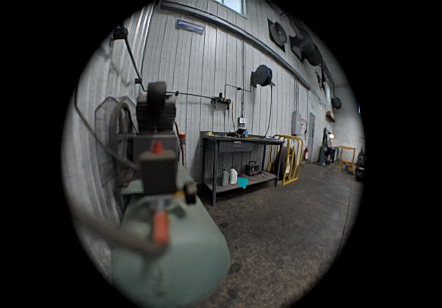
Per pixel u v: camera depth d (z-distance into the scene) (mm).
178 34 1297
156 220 172
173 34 1273
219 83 1784
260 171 2446
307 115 3480
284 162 2321
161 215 186
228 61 1769
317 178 2635
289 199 1706
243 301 476
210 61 1635
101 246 308
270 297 470
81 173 262
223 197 1819
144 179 249
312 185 2198
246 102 2101
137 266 208
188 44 1416
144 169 246
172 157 273
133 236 110
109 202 478
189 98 1629
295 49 2658
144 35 958
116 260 208
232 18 1586
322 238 829
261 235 1046
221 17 1493
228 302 477
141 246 110
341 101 5305
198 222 354
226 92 1856
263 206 1565
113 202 511
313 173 3093
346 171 3087
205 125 1824
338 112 5700
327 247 705
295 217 1254
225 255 353
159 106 433
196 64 1553
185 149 1752
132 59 579
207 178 2021
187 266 254
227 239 1020
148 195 260
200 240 301
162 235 144
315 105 3843
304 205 1488
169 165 272
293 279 547
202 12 1253
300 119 2939
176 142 581
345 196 1522
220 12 1459
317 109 4027
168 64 1376
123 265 200
